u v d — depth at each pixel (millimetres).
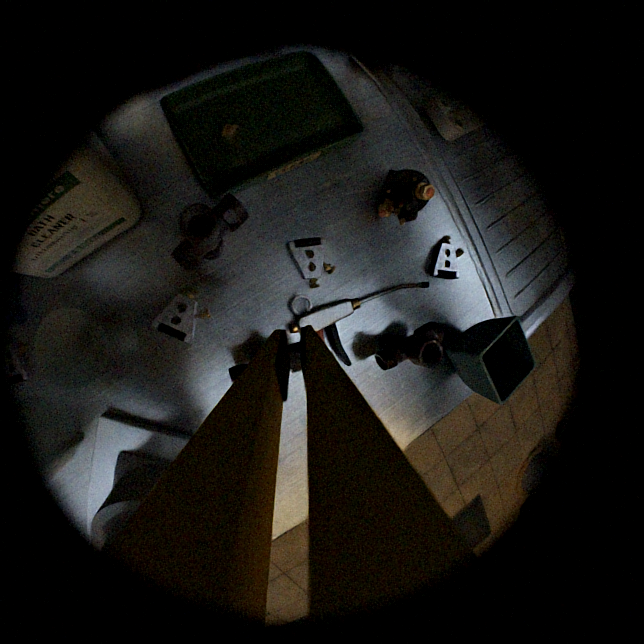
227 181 299
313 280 322
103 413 289
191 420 316
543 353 1602
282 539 1311
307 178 321
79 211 197
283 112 304
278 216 318
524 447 1643
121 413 299
